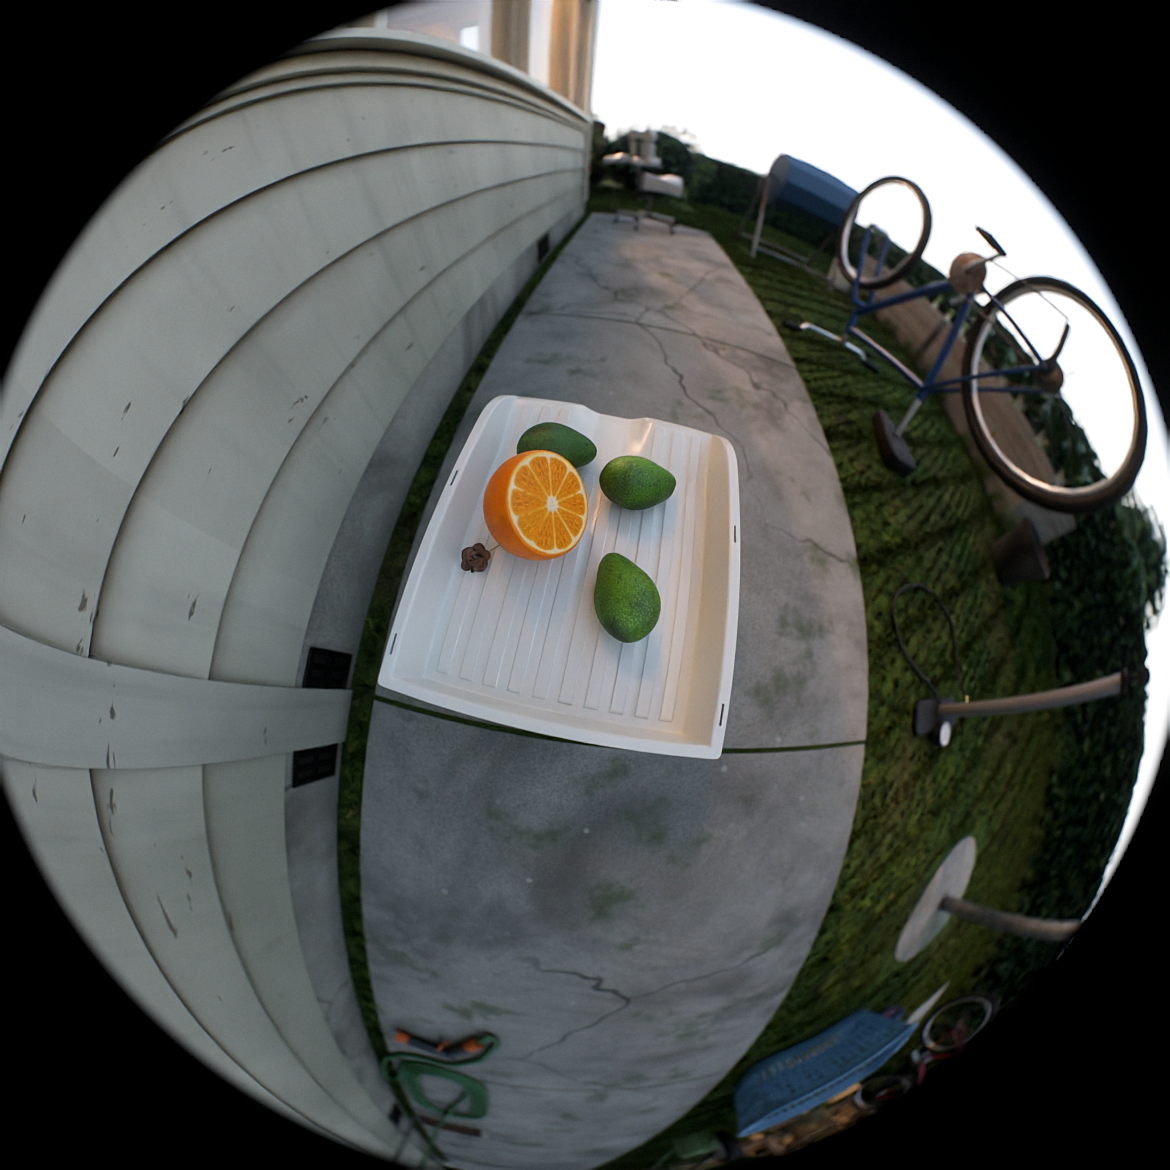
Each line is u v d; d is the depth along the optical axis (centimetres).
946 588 59.8
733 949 33.1
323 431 33.7
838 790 44.0
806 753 46.8
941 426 89.5
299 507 32.7
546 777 45.5
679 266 109.2
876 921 29.9
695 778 45.8
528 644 29.2
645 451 35.9
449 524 29.0
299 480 31.8
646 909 37.7
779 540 60.0
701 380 74.8
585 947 34.6
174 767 12.5
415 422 56.4
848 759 46.0
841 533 61.8
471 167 30.8
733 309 94.6
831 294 133.0
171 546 14.8
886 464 71.5
